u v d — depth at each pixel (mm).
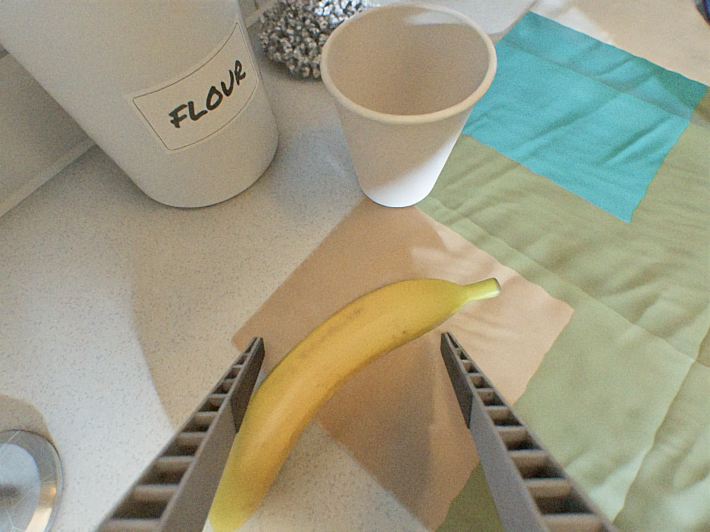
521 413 187
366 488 179
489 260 223
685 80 271
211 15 166
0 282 239
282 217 246
